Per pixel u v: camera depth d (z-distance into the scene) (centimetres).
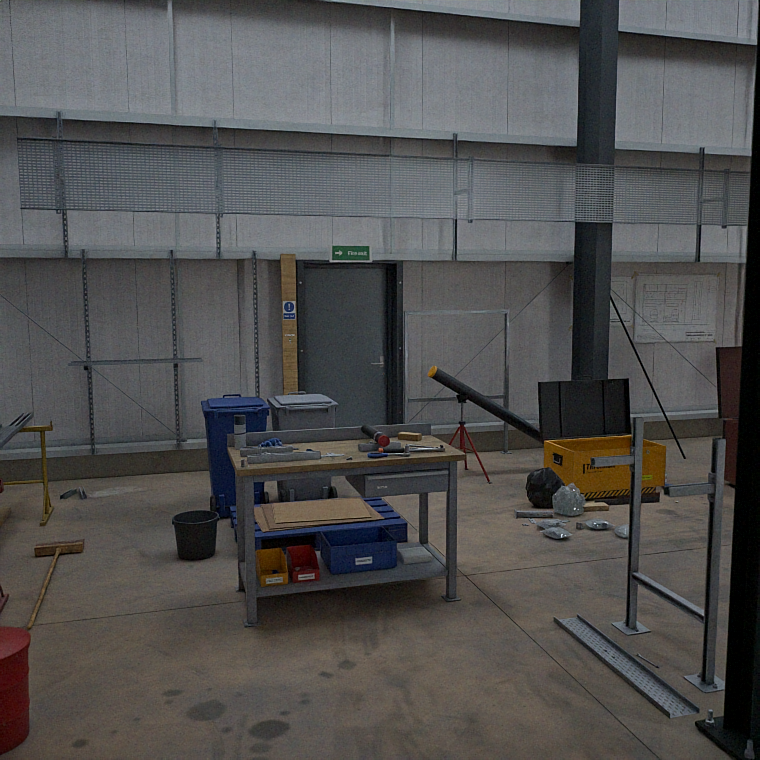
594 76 819.5
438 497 665.1
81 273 733.6
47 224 720.6
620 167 808.4
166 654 379.2
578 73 855.3
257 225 775.0
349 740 305.9
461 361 853.9
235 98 755.5
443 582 471.2
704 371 946.4
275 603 440.6
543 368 883.5
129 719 321.6
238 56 752.0
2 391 725.5
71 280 731.8
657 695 338.5
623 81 871.9
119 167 670.9
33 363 730.4
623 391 723.4
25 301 722.5
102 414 753.1
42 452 604.3
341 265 800.7
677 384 937.3
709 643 344.5
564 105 854.8
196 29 738.5
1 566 502.1
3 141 702.6
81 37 711.2
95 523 594.6
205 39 741.8
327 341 813.1
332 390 820.5
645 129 886.5
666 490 333.6
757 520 295.3
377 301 823.7
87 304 715.6
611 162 805.6
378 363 825.0
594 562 504.6
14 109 684.5
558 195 864.8
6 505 646.1
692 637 395.2
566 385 706.7
